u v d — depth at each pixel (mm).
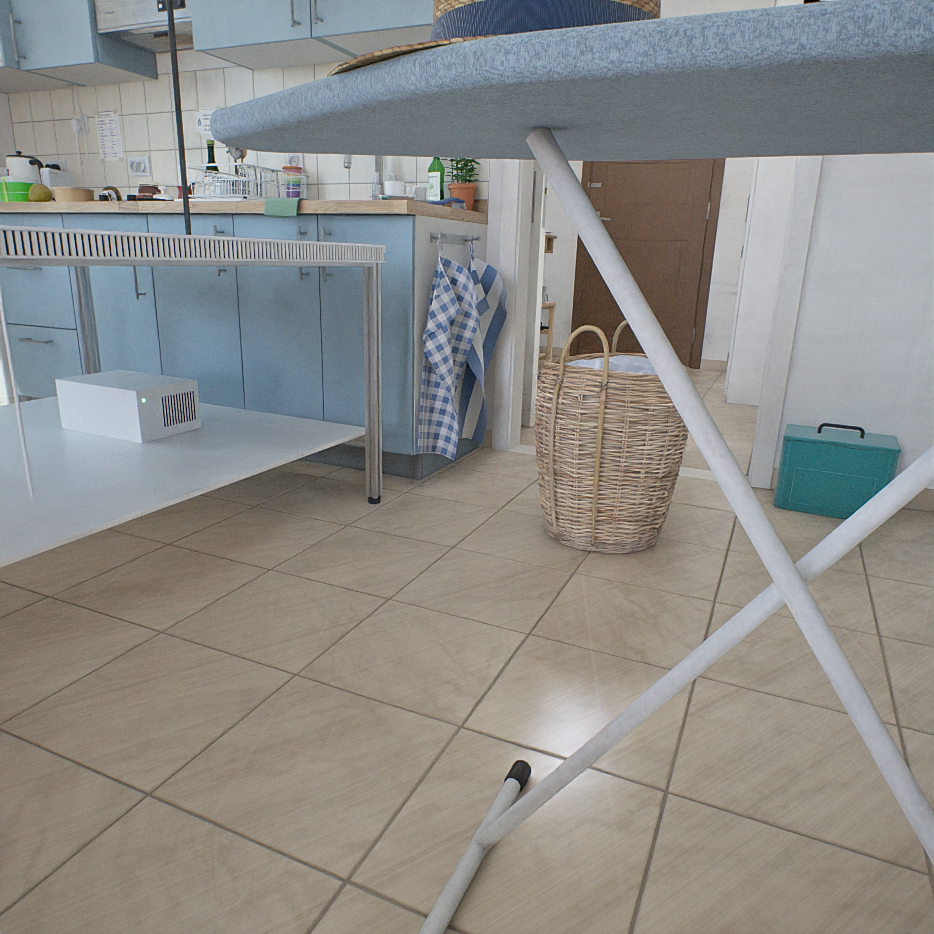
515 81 448
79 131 3323
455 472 2524
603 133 611
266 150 775
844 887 879
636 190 5064
